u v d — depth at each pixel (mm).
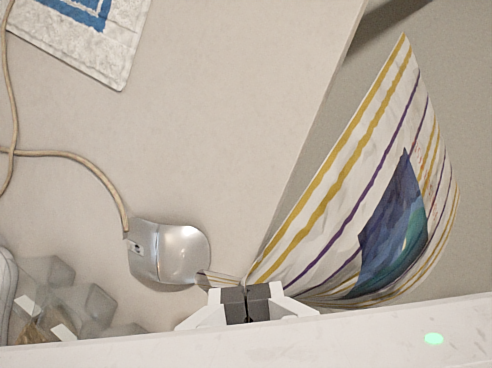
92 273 596
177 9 498
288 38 446
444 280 1142
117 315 584
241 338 161
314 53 436
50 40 584
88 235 592
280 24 448
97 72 553
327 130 1240
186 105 505
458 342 146
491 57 1045
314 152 1263
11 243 666
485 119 1065
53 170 609
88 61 558
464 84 1077
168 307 545
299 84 446
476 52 1058
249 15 462
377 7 1148
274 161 466
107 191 570
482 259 1097
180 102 508
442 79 1098
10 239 666
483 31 1046
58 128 597
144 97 530
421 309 165
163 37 510
